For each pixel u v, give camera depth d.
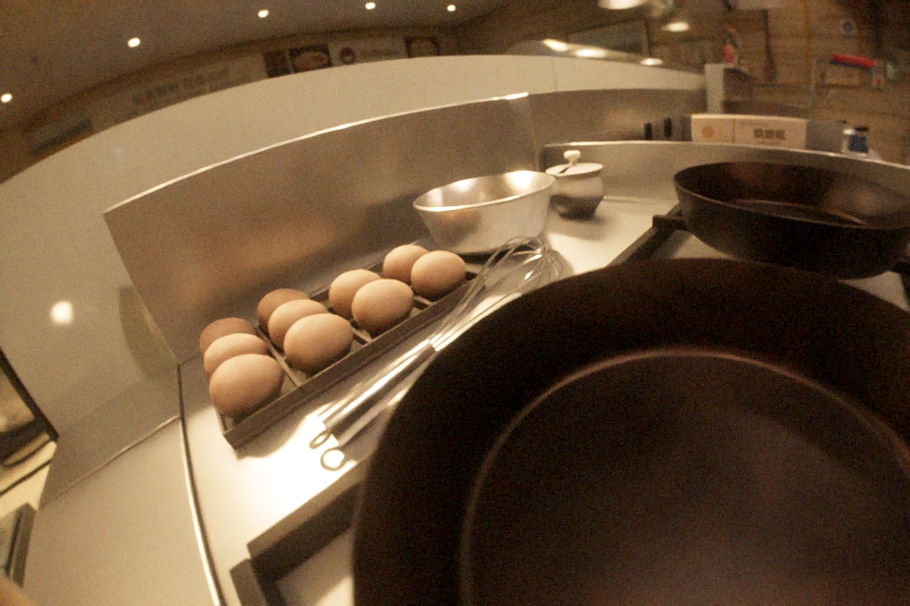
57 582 0.104
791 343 0.127
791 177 0.295
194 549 0.140
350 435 0.194
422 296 0.320
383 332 0.287
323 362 0.246
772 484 0.091
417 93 0.531
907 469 0.070
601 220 0.456
